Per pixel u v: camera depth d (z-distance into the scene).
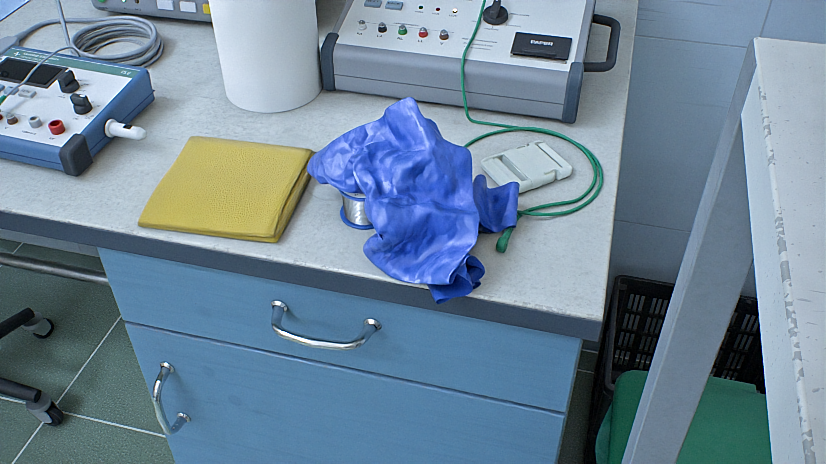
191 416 1.097
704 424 1.142
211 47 1.092
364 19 0.987
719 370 1.689
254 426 1.070
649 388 0.516
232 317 0.924
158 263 0.895
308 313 0.882
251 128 0.940
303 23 0.915
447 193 0.743
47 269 1.817
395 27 0.974
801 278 0.248
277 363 0.961
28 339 1.879
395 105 0.763
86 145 0.864
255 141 0.919
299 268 0.766
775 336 0.247
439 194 0.742
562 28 0.953
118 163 0.889
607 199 0.832
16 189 0.855
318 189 0.850
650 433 0.531
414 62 0.936
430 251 0.734
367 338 0.848
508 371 0.856
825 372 0.220
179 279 0.904
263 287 0.874
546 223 0.804
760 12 1.239
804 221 0.269
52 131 0.862
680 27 1.287
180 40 1.108
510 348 0.831
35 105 0.905
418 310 0.831
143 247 0.808
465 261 0.707
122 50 1.087
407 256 0.737
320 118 0.955
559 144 0.909
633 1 1.187
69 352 1.847
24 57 0.976
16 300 1.976
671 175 1.472
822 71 0.344
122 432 1.680
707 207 0.409
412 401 0.938
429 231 0.725
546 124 0.940
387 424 0.983
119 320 1.922
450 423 0.947
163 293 0.929
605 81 1.013
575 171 0.870
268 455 1.111
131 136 0.887
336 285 0.768
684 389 0.494
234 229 0.788
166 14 1.125
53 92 0.921
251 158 0.871
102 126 0.888
